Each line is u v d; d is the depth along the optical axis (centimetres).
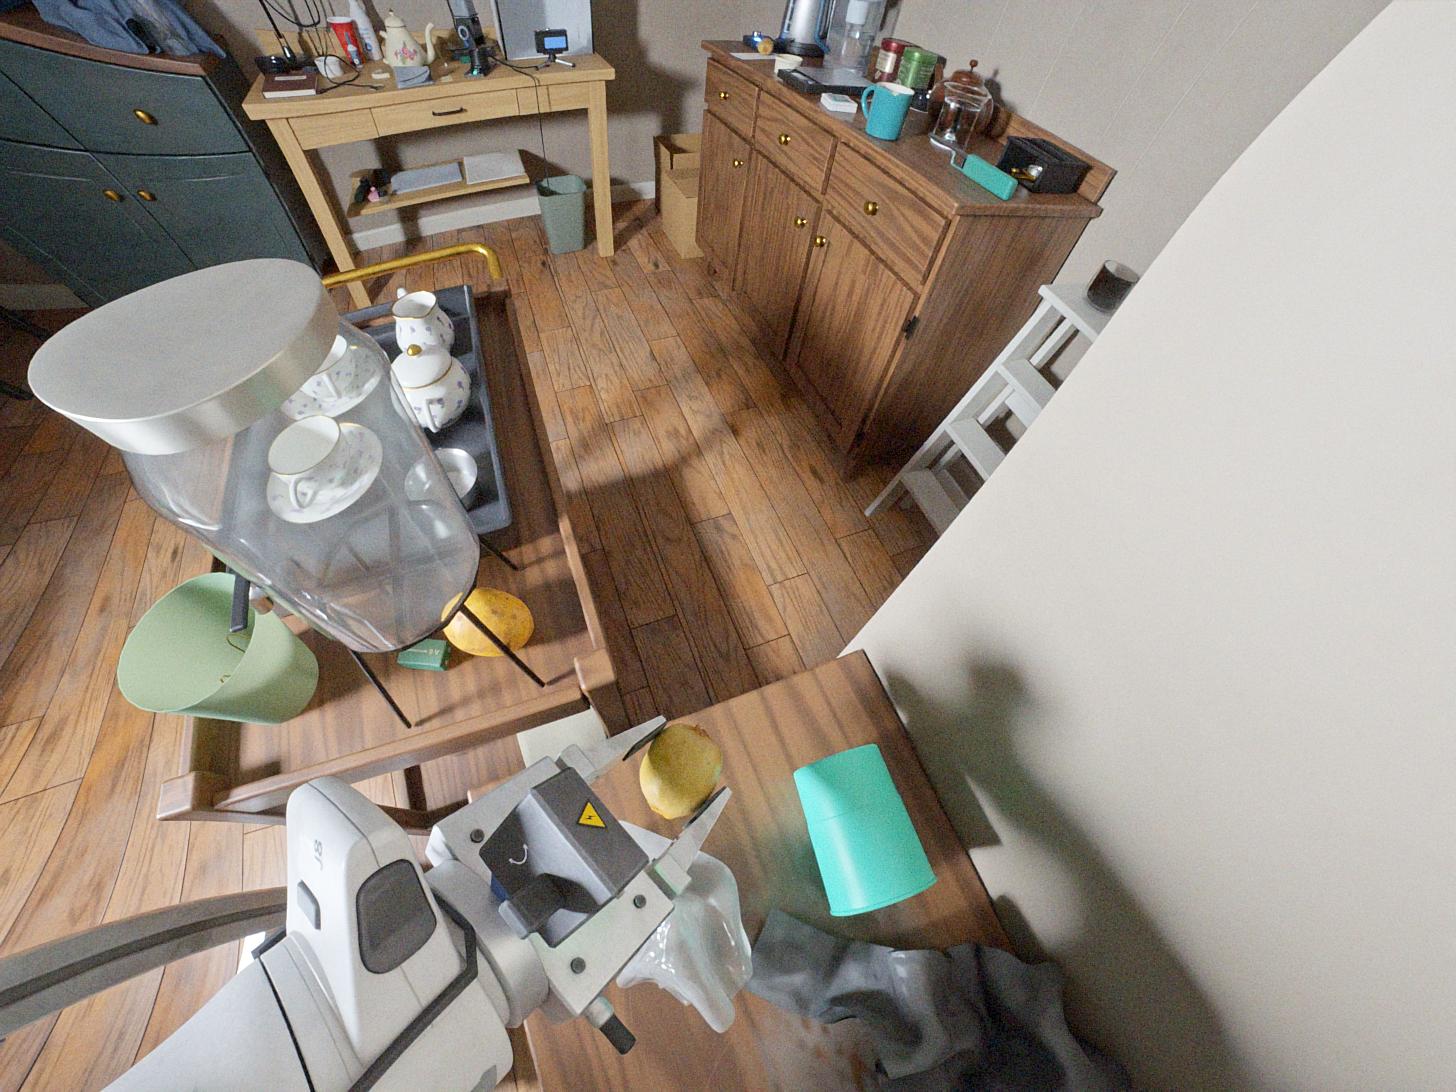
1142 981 22.6
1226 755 16.8
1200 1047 20.7
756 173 139.5
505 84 144.2
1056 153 87.3
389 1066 11.3
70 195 137.6
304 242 173.6
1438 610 11.4
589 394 169.7
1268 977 17.3
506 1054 14.3
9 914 84.3
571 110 202.4
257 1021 11.3
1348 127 10.8
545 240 222.2
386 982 12.3
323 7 145.8
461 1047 13.0
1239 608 15.5
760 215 147.0
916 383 123.6
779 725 40.5
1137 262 89.0
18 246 143.0
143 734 101.0
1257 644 15.1
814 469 159.8
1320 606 13.3
